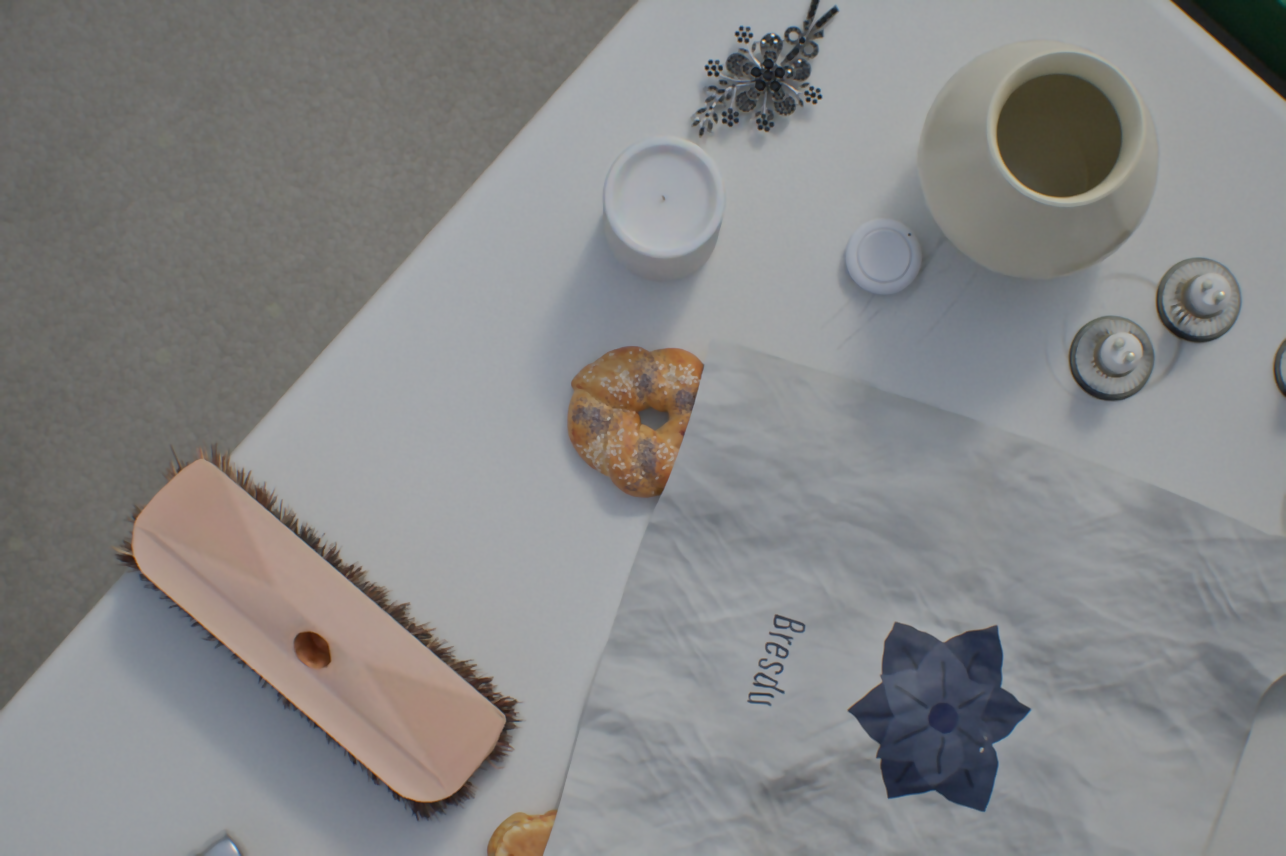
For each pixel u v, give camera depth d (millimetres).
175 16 2685
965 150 1801
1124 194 1801
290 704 1915
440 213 2677
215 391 2667
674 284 1930
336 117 2681
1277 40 2569
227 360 2669
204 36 2684
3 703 2652
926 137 1845
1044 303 1930
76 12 2685
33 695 1916
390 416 1925
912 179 1934
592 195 1933
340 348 1929
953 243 1859
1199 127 1937
